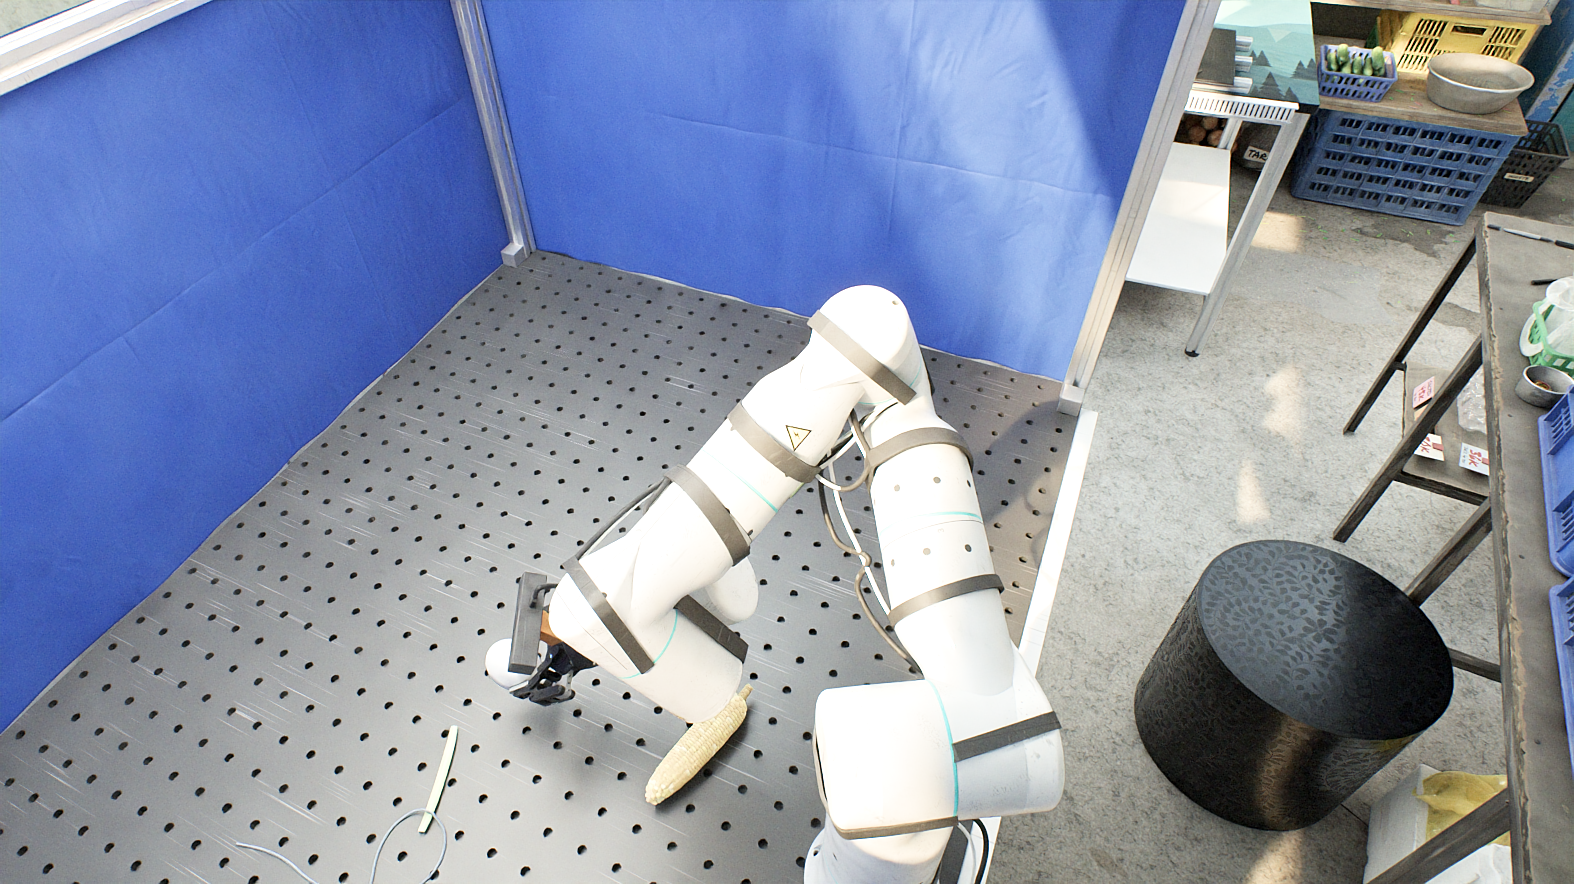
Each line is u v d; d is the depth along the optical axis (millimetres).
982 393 1638
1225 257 2750
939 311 1669
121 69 1148
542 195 1933
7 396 1130
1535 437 1659
